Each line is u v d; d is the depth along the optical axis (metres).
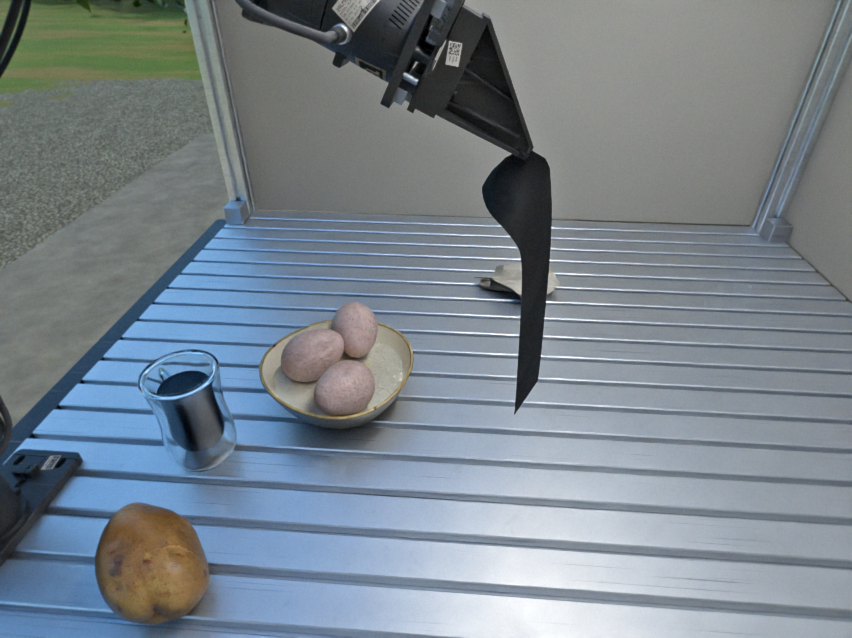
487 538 0.515
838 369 0.722
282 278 0.929
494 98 0.370
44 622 0.446
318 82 1.007
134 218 3.206
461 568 0.486
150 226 3.113
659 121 1.002
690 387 0.696
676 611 0.455
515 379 0.710
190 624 0.457
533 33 0.934
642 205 1.098
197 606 0.457
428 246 1.033
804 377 0.708
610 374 0.712
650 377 0.707
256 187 1.137
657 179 1.065
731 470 0.580
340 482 0.565
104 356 0.741
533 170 0.396
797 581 0.477
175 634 0.439
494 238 1.052
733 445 0.618
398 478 0.570
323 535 0.514
